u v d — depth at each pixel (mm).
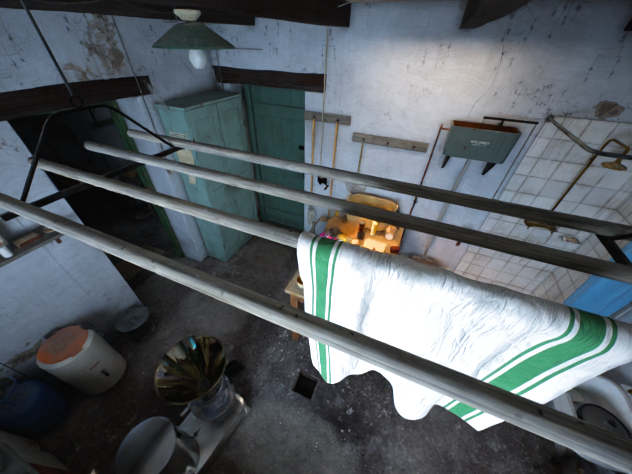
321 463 1778
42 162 607
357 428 1940
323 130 2527
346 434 1910
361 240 2403
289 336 2522
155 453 1283
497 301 310
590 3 1440
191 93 2466
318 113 2425
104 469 1731
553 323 293
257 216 3668
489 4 510
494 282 2773
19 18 1368
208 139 2412
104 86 1802
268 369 2269
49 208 1711
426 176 2394
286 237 405
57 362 1711
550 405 2020
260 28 2204
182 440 1409
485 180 2211
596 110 1685
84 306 2105
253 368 2273
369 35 1928
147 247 3502
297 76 2320
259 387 2152
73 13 1551
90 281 2094
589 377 313
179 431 1413
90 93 1740
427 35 1798
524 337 325
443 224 434
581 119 1729
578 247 2218
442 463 1790
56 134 3464
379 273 357
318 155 2719
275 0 1083
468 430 1944
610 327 278
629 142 1703
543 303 299
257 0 987
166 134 2337
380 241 2383
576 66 1604
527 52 1653
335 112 2375
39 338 1873
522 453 1842
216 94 2539
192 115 2162
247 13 962
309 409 2033
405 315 406
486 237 412
